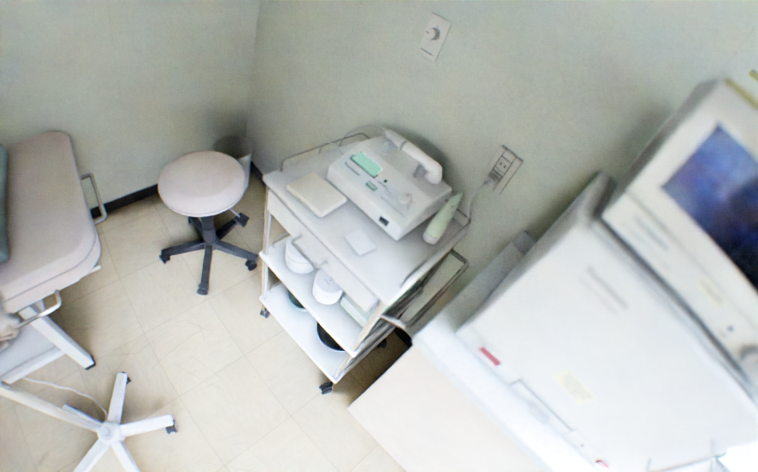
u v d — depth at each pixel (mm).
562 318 431
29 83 720
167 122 1303
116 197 1326
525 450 526
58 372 836
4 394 346
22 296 510
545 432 543
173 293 1231
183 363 1073
